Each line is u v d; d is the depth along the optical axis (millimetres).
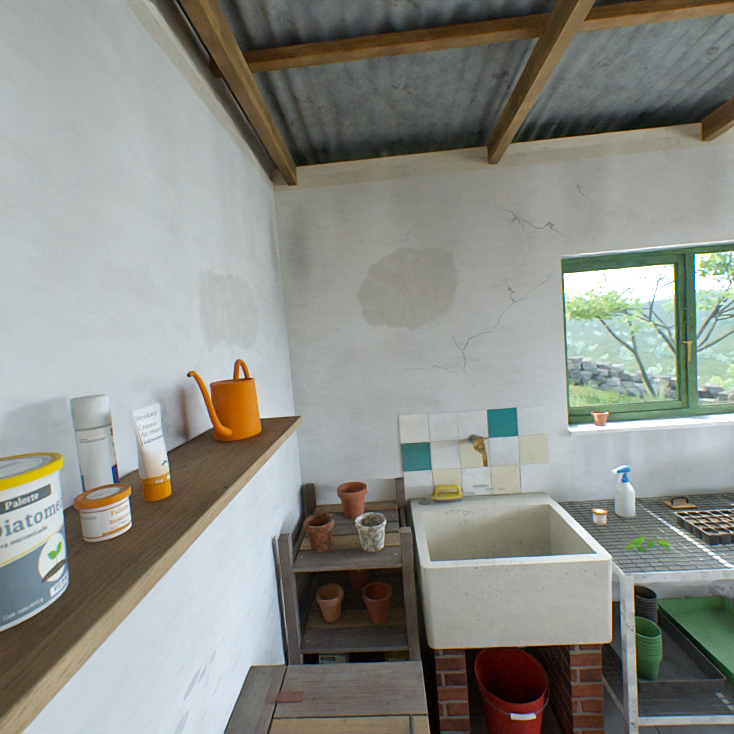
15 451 511
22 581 331
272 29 1189
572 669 1493
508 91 1568
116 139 765
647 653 1549
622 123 1886
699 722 1424
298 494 1973
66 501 583
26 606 333
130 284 773
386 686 1097
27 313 543
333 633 1596
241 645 1157
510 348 1944
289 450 1867
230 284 1292
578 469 1973
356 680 1124
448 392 1978
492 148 1798
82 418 547
